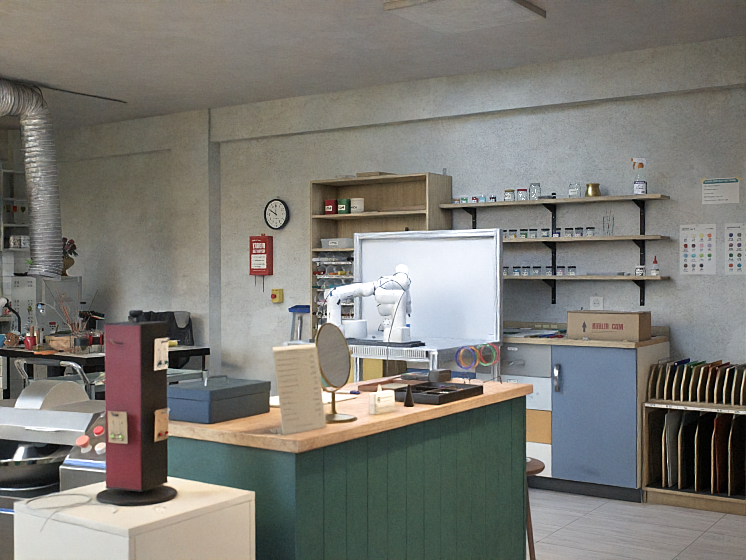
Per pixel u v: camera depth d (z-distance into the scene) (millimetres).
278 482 2249
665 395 5206
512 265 6224
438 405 2754
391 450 2565
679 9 4746
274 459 2256
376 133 6829
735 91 5407
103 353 6236
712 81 5367
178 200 7797
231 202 7649
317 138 7138
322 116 6963
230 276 7666
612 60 5700
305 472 2254
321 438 2269
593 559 4196
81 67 6066
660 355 5484
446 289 5720
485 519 3024
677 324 5612
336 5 4662
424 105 6461
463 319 5654
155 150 7994
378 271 6006
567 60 5864
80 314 6833
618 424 5201
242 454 2314
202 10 4746
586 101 5830
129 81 6516
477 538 2979
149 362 2102
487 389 3123
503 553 3131
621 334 5266
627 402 5171
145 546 1916
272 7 4695
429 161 6578
